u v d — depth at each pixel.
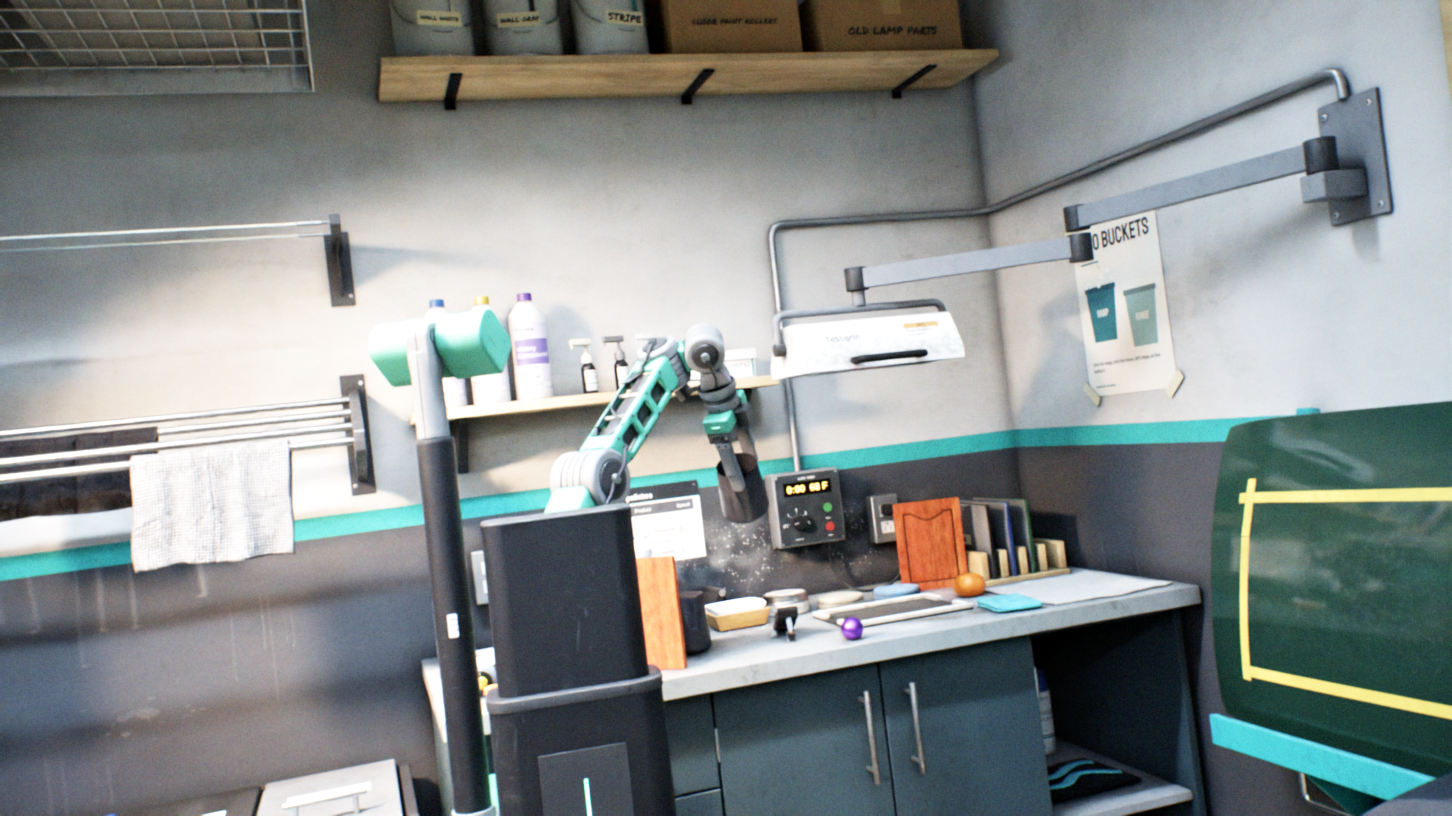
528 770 1.537
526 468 2.681
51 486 2.211
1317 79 2.016
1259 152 2.176
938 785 2.278
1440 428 1.782
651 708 1.572
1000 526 2.765
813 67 2.730
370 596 2.566
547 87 2.651
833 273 2.936
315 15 2.595
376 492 2.581
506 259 2.692
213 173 2.516
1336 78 1.976
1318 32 2.026
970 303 3.047
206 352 2.493
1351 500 1.908
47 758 2.368
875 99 2.995
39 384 2.398
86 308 2.430
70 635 2.391
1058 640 2.900
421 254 2.636
